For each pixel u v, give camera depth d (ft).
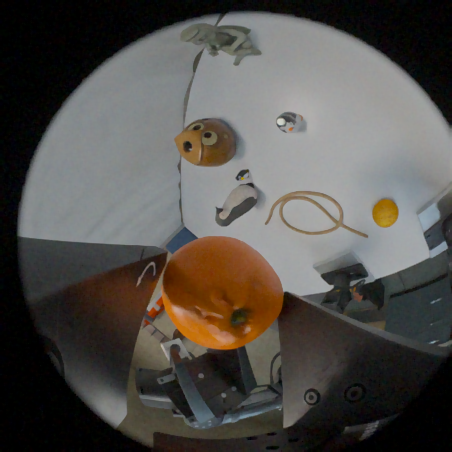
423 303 2.017
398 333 2.424
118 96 0.300
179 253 0.180
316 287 2.080
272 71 0.469
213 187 1.704
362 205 0.894
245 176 1.245
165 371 0.303
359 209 0.934
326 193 1.028
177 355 0.209
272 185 1.266
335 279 1.448
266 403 0.519
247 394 0.306
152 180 1.495
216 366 0.382
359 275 1.257
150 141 0.971
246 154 1.150
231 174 1.413
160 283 4.584
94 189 0.723
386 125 0.375
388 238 0.890
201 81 0.668
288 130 0.716
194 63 1.142
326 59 0.224
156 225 2.273
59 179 0.272
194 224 2.789
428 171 0.312
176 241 5.085
